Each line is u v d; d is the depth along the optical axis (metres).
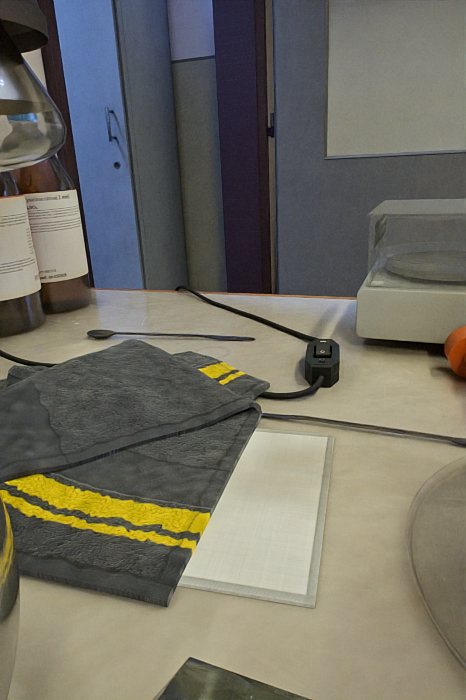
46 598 0.205
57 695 0.166
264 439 0.312
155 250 2.108
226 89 1.736
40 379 0.324
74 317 0.604
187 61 2.102
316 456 0.291
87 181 1.966
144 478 0.271
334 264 1.821
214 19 1.672
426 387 0.376
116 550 0.221
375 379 0.394
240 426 0.321
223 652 0.178
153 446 0.296
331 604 0.196
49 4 0.709
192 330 0.534
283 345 0.477
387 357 0.436
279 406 0.358
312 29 1.586
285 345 0.477
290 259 1.862
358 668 0.170
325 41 1.586
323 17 1.565
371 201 1.710
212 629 0.188
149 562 0.214
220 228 2.307
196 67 2.098
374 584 0.204
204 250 2.370
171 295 0.686
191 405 0.327
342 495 0.259
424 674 0.167
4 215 0.508
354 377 0.399
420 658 0.173
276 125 1.716
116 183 1.928
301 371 0.416
